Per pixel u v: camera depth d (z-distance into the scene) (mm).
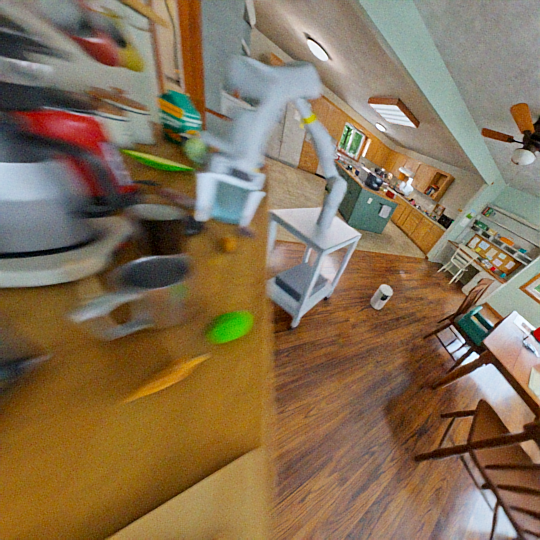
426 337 1802
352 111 5203
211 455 214
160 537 159
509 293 3336
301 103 587
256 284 434
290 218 900
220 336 288
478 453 775
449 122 1901
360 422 985
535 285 3136
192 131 814
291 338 1164
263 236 595
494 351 1015
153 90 951
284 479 709
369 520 732
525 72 1156
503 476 750
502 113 1646
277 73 383
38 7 333
